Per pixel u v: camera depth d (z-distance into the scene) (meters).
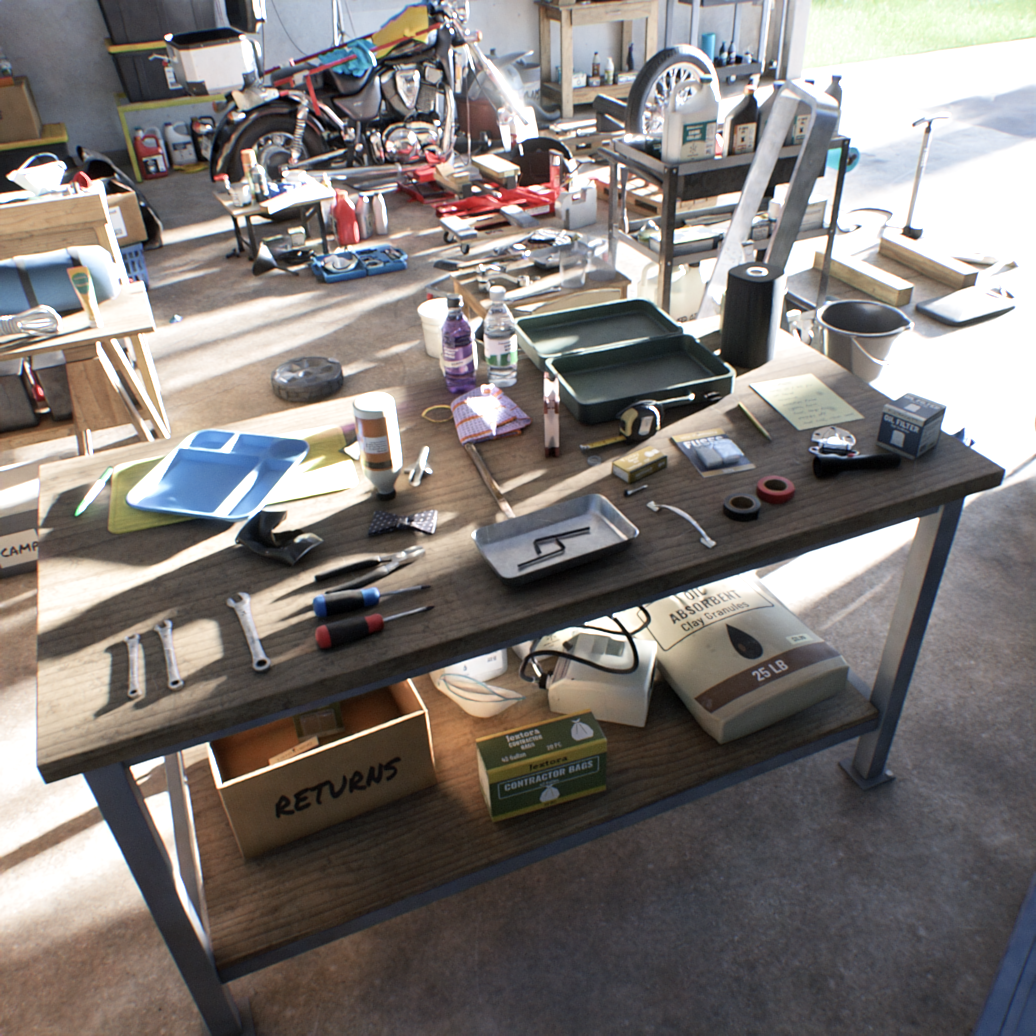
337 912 1.686
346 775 1.777
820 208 3.572
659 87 8.206
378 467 1.565
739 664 2.014
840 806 2.093
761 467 1.667
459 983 1.802
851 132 6.801
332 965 1.842
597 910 1.914
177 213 5.898
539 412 1.864
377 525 1.551
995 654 2.457
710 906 1.910
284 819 1.768
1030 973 1.589
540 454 1.734
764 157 2.518
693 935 1.861
